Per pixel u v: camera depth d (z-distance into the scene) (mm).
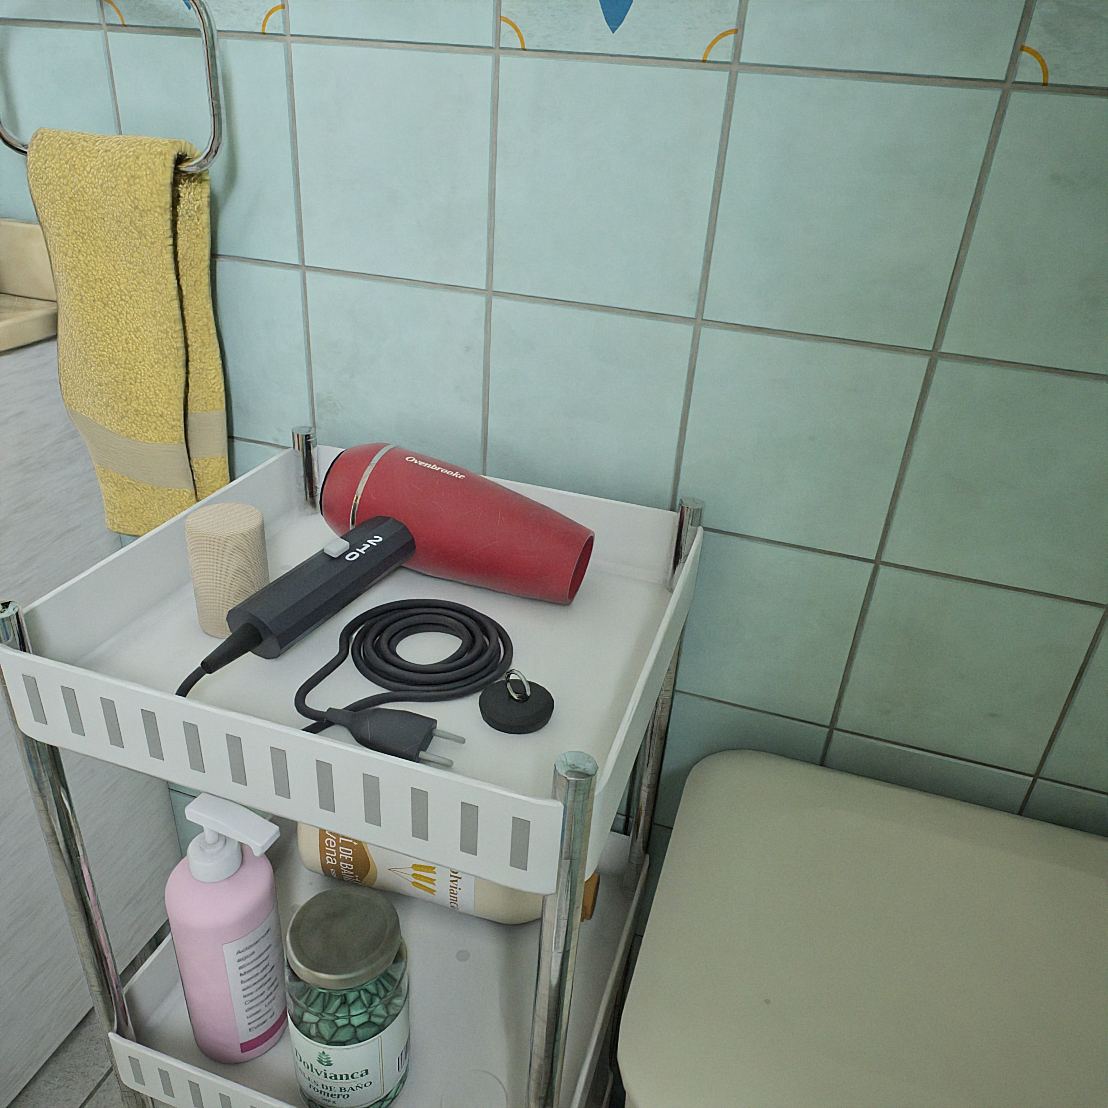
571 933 414
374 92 591
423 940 745
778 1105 451
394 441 707
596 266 596
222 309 702
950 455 579
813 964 521
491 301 631
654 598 635
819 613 658
